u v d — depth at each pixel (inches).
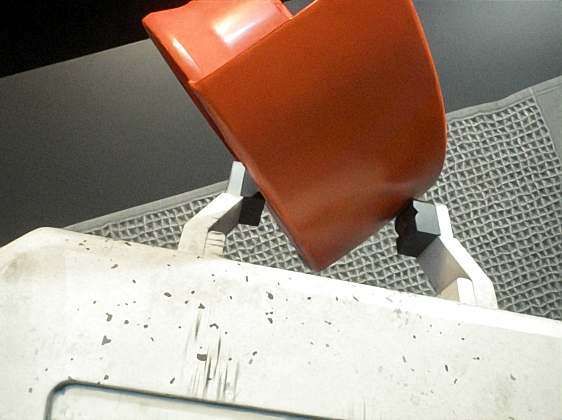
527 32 14.41
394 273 13.35
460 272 5.79
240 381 4.03
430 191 13.65
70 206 13.46
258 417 3.97
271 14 4.77
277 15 4.76
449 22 14.39
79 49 46.46
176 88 13.94
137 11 47.07
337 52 4.35
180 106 13.88
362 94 4.60
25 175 13.53
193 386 3.93
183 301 4.37
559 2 14.55
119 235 13.30
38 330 3.94
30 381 3.69
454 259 5.84
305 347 4.34
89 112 13.79
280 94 4.32
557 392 4.60
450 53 14.27
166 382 3.90
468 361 4.60
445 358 4.57
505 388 4.51
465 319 4.90
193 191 13.49
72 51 46.42
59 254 4.40
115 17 46.94
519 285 13.39
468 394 4.39
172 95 13.91
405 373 4.39
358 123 4.73
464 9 14.45
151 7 47.15
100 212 13.46
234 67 4.14
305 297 4.66
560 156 13.87
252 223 6.30
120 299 4.26
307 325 4.48
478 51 14.30
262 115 4.34
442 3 14.46
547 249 13.53
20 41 46.42
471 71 14.22
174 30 4.74
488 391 4.45
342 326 4.55
